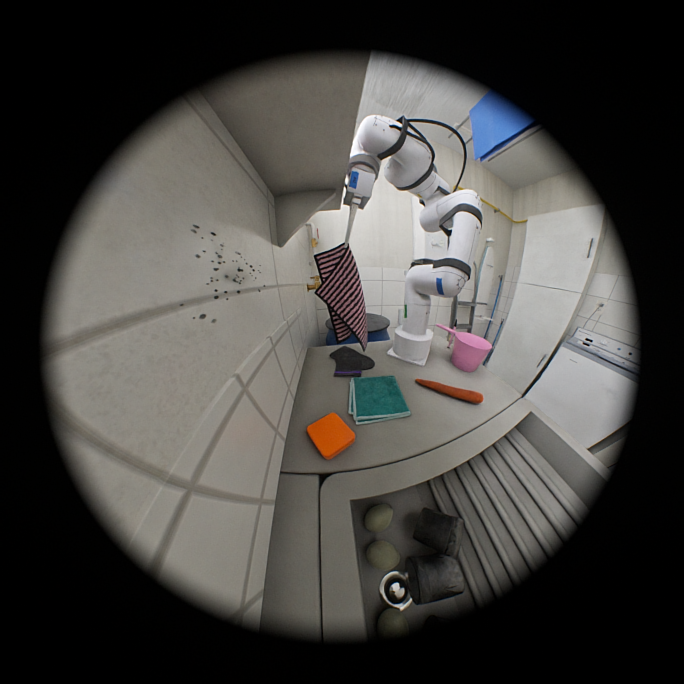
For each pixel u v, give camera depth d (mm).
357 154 115
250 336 151
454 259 169
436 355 383
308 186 161
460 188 437
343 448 168
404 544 108
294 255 374
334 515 89
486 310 1042
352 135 60
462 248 154
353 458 159
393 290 920
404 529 137
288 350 281
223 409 82
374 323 664
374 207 614
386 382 293
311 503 101
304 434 199
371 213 638
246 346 141
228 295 108
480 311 996
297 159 92
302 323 441
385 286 903
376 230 702
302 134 54
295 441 186
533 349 521
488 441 122
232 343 115
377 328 605
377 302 961
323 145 74
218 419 74
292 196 178
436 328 1109
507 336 774
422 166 111
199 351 73
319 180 148
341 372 349
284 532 67
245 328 141
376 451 165
